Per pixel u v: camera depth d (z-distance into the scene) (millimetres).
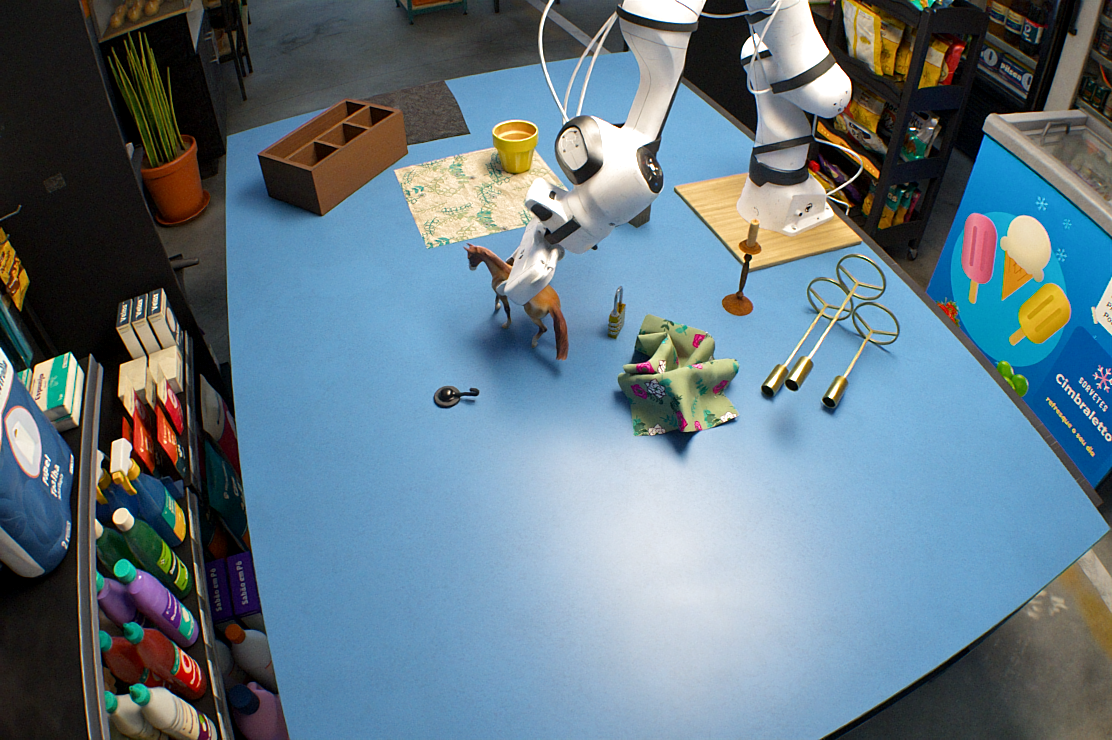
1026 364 1767
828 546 947
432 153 1652
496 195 1519
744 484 1022
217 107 2951
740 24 2581
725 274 1340
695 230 1434
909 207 2430
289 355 1203
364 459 1056
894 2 1792
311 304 1292
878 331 1169
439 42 4020
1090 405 1555
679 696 812
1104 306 1434
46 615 655
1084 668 1431
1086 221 1418
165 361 1428
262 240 1435
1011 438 1064
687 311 1269
